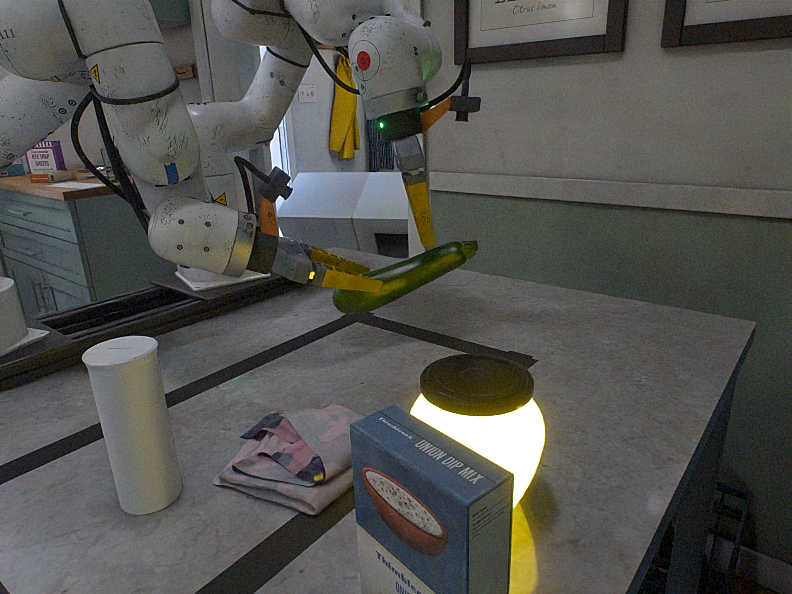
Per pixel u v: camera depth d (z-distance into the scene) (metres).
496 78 1.438
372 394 0.619
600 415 0.563
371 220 2.484
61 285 2.191
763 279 1.183
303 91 3.785
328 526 0.426
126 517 0.443
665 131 1.224
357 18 0.659
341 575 0.381
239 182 2.361
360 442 0.317
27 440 0.554
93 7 0.518
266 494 0.454
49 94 0.672
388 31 0.612
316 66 3.840
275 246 0.642
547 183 1.416
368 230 2.534
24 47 0.532
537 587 0.367
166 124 0.558
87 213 1.978
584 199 1.367
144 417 0.424
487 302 0.891
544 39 1.326
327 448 0.485
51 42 0.539
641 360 0.677
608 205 1.346
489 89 1.458
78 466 0.510
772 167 1.120
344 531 0.421
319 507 0.433
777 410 1.235
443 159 1.608
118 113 0.549
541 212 1.460
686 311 0.825
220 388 0.645
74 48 0.547
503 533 0.281
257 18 0.731
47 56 0.543
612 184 1.315
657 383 0.622
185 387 0.649
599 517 0.426
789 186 1.111
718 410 0.598
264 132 0.931
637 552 0.392
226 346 0.759
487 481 0.270
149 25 0.548
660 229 1.286
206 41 2.138
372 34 0.614
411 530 0.297
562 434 0.533
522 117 1.422
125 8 0.528
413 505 0.290
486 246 1.596
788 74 1.064
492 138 1.492
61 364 0.704
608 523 0.420
